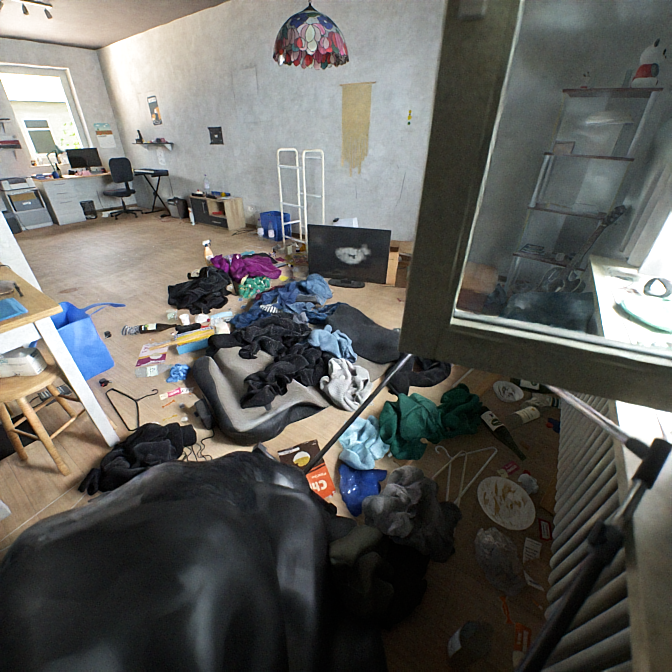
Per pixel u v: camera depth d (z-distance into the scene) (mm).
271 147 4048
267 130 3962
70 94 5203
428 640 864
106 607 445
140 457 1268
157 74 4586
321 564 836
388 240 2732
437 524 1016
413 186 3274
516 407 1670
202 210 4849
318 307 2565
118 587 471
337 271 3007
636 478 423
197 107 4443
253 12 3343
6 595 437
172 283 3030
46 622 405
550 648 359
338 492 1255
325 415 1609
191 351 2069
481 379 1867
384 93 3012
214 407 1547
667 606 320
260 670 537
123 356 2008
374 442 1405
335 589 857
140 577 486
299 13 1728
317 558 835
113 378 1821
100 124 5573
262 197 4534
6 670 348
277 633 591
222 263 3197
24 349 1147
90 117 5413
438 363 1883
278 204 4424
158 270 3327
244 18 3432
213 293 2683
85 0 3251
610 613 533
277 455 1399
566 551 829
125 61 4849
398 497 1094
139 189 6214
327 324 2164
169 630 442
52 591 447
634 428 542
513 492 1233
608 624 539
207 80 4123
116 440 1420
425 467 1357
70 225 5115
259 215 4733
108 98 5537
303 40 1711
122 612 444
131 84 5018
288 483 934
